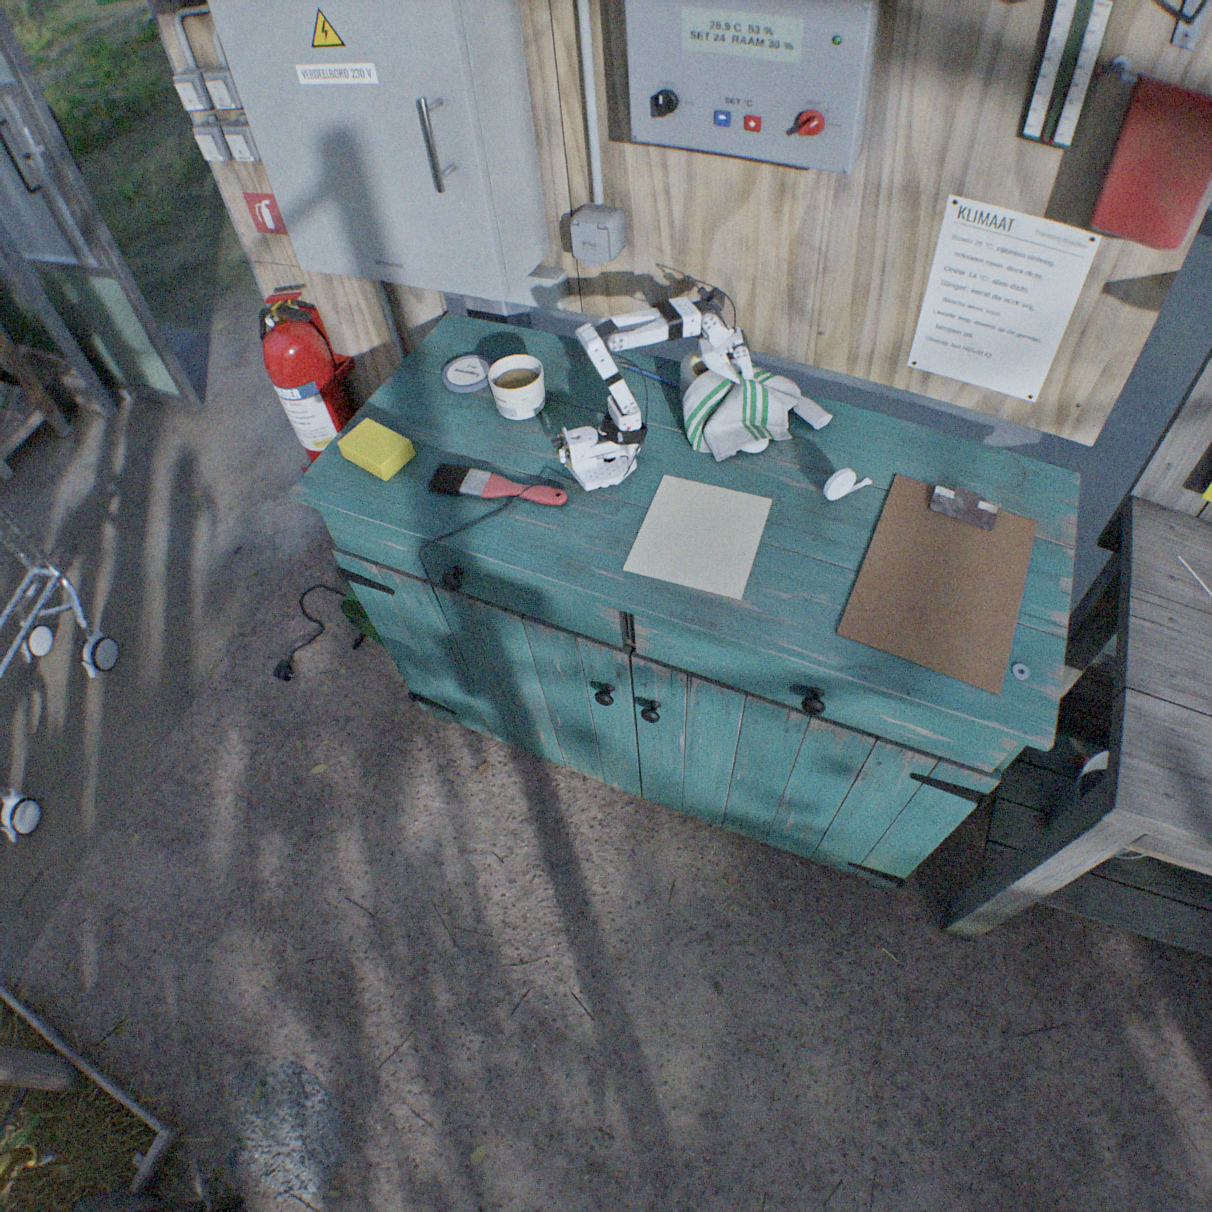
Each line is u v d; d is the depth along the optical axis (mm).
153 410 2765
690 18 801
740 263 1152
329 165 1091
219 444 2611
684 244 1164
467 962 1612
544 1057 1492
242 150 1267
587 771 1724
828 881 1674
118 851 1769
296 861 1752
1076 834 1036
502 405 1260
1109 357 999
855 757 1171
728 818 1606
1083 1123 1323
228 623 2161
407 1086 1462
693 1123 1404
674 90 885
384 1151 1384
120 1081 1446
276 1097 1443
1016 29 725
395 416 1309
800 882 1679
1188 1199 1196
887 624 1019
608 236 1145
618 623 1142
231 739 1945
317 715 1976
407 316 1545
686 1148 1376
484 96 950
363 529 1243
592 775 1732
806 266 1109
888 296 1090
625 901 1678
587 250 1171
